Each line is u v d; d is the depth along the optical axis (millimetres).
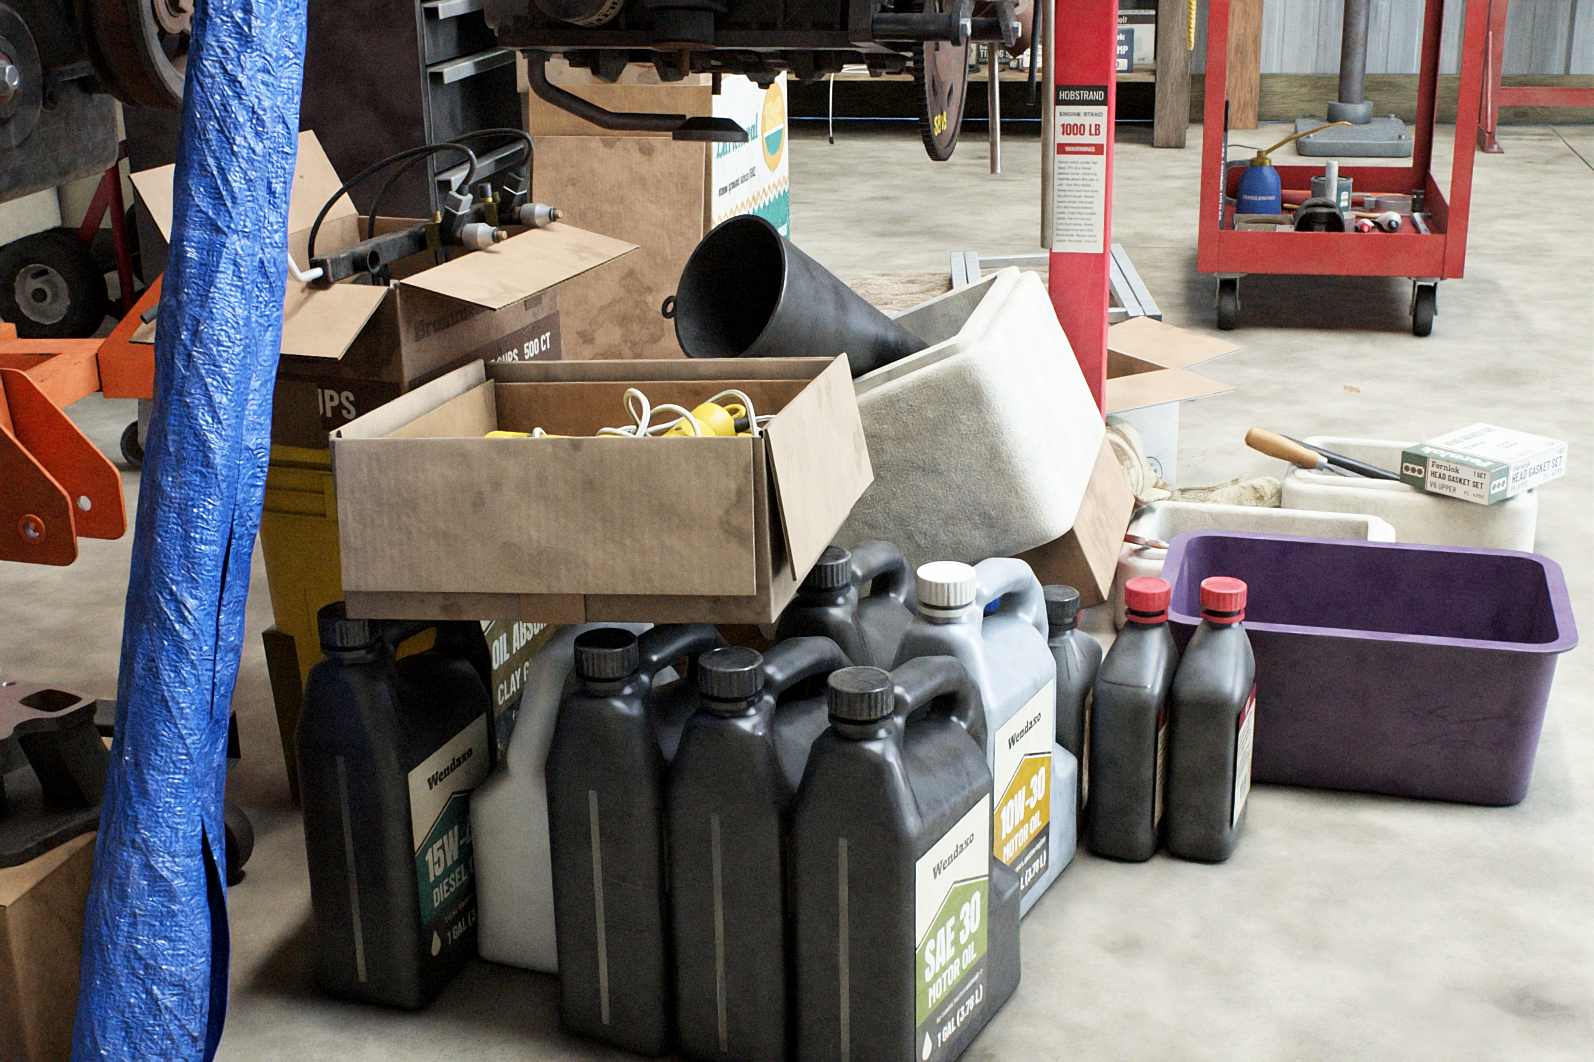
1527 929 1653
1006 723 1571
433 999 1586
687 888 1438
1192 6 1978
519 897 1593
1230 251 3522
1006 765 1584
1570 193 4857
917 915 1376
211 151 1330
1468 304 3774
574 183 3176
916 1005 1397
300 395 1733
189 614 1347
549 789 1462
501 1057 1509
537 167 3186
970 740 1470
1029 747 1625
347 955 1565
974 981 1487
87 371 2837
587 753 1434
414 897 1537
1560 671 2149
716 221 3275
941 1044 1448
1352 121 5712
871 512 1825
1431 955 1618
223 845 1435
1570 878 1731
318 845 1540
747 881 1409
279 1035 1542
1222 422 3065
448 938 1589
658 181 3148
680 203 3143
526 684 1569
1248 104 5949
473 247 1783
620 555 1397
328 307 1661
